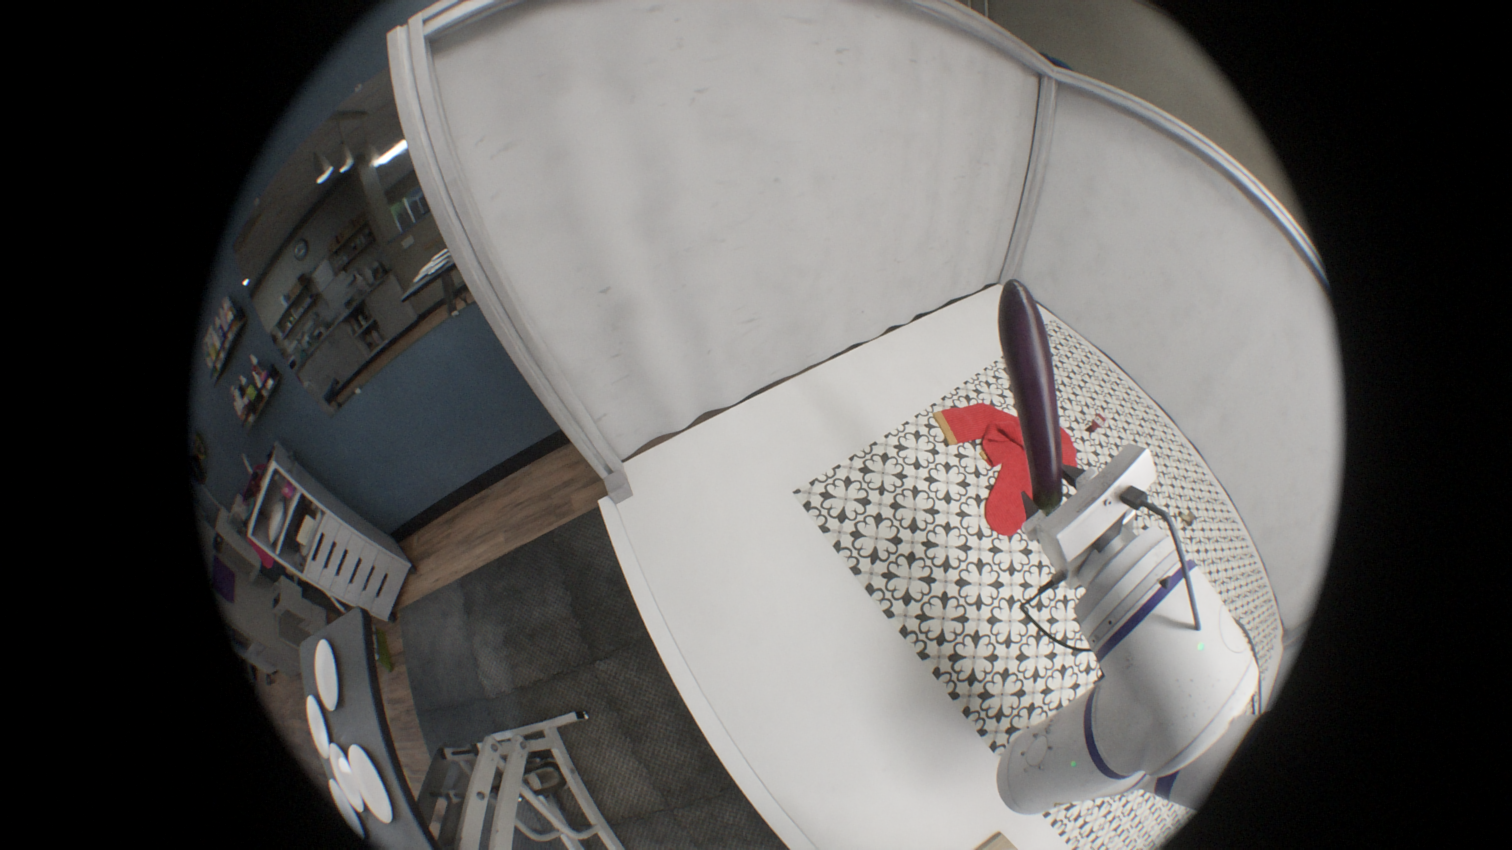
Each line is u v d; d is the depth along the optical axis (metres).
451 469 1.298
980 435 0.611
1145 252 0.479
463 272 0.259
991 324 0.829
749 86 0.312
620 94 0.255
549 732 0.744
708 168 0.378
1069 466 0.248
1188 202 0.274
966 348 0.772
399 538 1.261
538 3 0.110
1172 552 0.112
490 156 0.224
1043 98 0.446
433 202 0.190
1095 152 0.449
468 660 0.930
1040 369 0.241
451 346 0.995
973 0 0.603
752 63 0.286
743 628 0.451
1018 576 0.444
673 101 0.287
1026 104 0.479
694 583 0.497
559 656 0.997
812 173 0.443
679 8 0.192
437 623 1.011
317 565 0.551
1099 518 0.148
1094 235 0.603
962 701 0.345
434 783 0.263
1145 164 0.334
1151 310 0.538
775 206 0.462
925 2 0.214
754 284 0.551
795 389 0.723
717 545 0.533
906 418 0.656
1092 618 0.145
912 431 0.636
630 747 0.800
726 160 0.382
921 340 0.796
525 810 0.538
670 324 0.526
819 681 0.396
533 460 1.573
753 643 0.437
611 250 0.387
